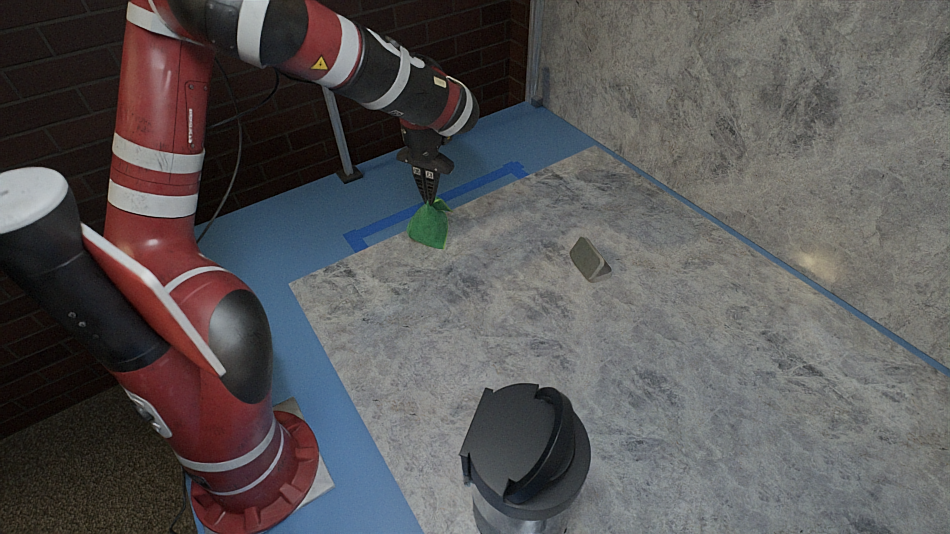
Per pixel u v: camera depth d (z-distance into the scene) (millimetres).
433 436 891
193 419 621
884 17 818
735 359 987
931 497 803
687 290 1112
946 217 864
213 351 610
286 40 542
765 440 873
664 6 1145
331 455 872
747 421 898
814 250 1092
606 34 1323
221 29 508
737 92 1086
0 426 1670
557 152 1495
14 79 1162
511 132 1576
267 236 1266
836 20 876
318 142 1711
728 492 815
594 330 1043
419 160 1034
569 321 1060
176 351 567
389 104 700
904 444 863
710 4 1053
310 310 1096
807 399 925
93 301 464
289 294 1130
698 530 777
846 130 937
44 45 1156
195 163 685
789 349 1001
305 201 1360
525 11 1772
